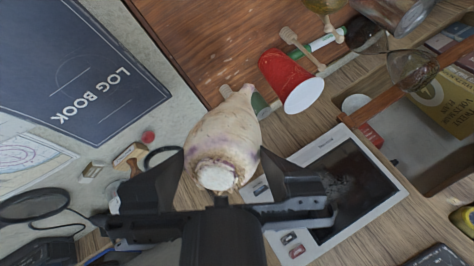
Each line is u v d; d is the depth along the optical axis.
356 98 0.651
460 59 0.614
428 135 0.757
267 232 0.503
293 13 0.428
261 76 0.511
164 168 0.211
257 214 0.196
